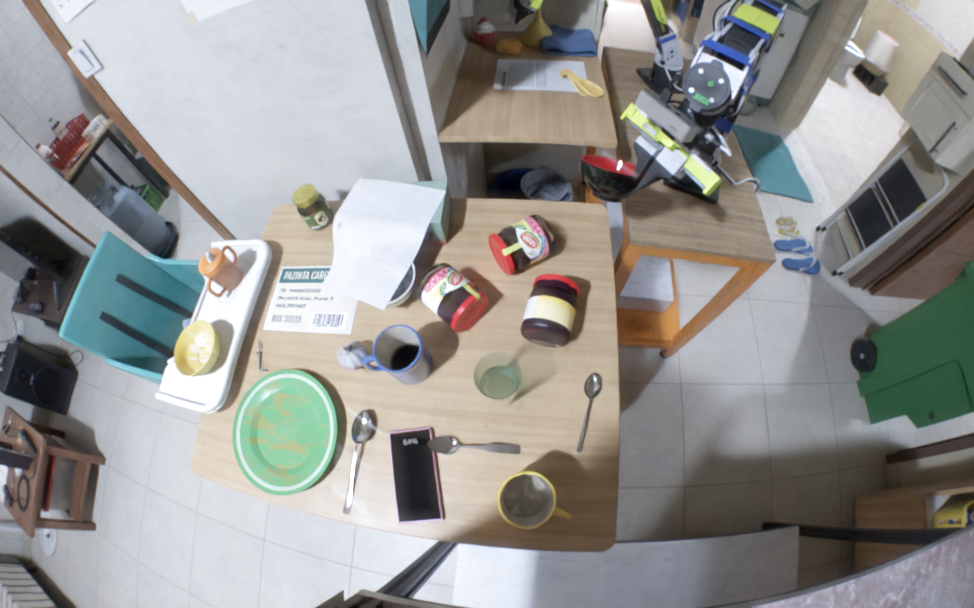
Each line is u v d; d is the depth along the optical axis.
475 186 1.327
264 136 0.698
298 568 1.102
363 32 0.491
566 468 0.568
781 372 1.303
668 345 1.259
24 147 0.689
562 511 0.468
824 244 1.560
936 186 0.833
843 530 0.661
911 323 0.922
